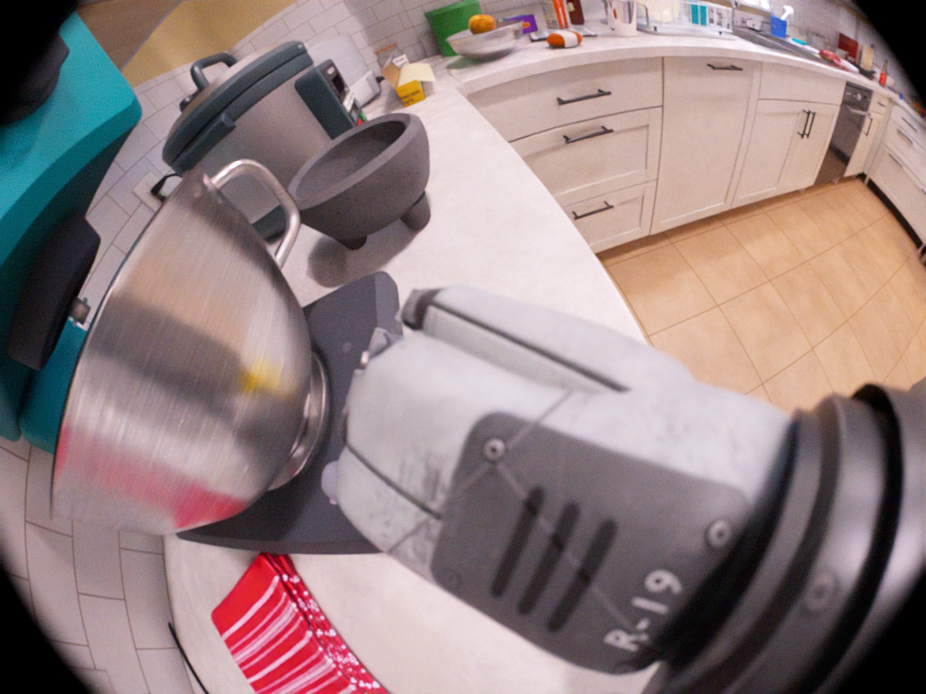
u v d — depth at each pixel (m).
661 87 0.585
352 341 0.221
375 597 0.158
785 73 0.412
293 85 0.287
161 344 0.068
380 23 0.723
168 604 0.182
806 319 0.798
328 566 0.177
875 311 0.588
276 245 0.427
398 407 0.053
